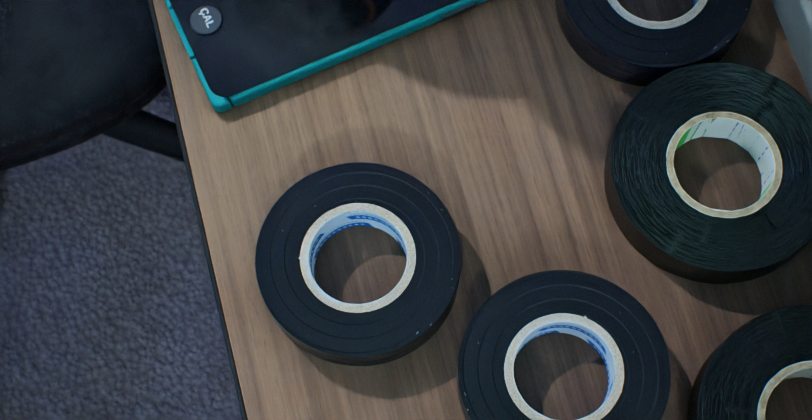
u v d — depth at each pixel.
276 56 0.478
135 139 1.120
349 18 0.483
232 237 0.465
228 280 0.460
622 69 0.471
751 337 0.431
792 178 0.449
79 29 0.765
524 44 0.488
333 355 0.434
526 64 0.485
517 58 0.486
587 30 0.468
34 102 0.757
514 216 0.466
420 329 0.434
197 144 0.477
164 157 1.228
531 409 0.425
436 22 0.492
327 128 0.478
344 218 0.453
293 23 0.483
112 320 1.178
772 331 0.431
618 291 0.437
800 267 0.458
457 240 0.444
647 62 0.464
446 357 0.450
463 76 0.484
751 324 0.432
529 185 0.470
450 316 0.455
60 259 1.197
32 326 1.177
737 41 0.487
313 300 0.438
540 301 0.436
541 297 0.437
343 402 0.446
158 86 0.792
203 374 1.160
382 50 0.488
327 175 0.452
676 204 0.446
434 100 0.481
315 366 0.450
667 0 0.493
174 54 0.489
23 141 0.762
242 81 0.475
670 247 0.441
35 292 1.187
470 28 0.490
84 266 1.195
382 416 0.444
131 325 1.176
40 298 1.186
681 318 0.453
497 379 0.428
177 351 1.167
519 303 0.436
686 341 0.450
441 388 0.447
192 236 1.202
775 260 0.439
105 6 0.770
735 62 0.484
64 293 1.187
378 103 0.481
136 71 0.771
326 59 0.479
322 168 0.473
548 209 0.467
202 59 0.478
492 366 0.429
